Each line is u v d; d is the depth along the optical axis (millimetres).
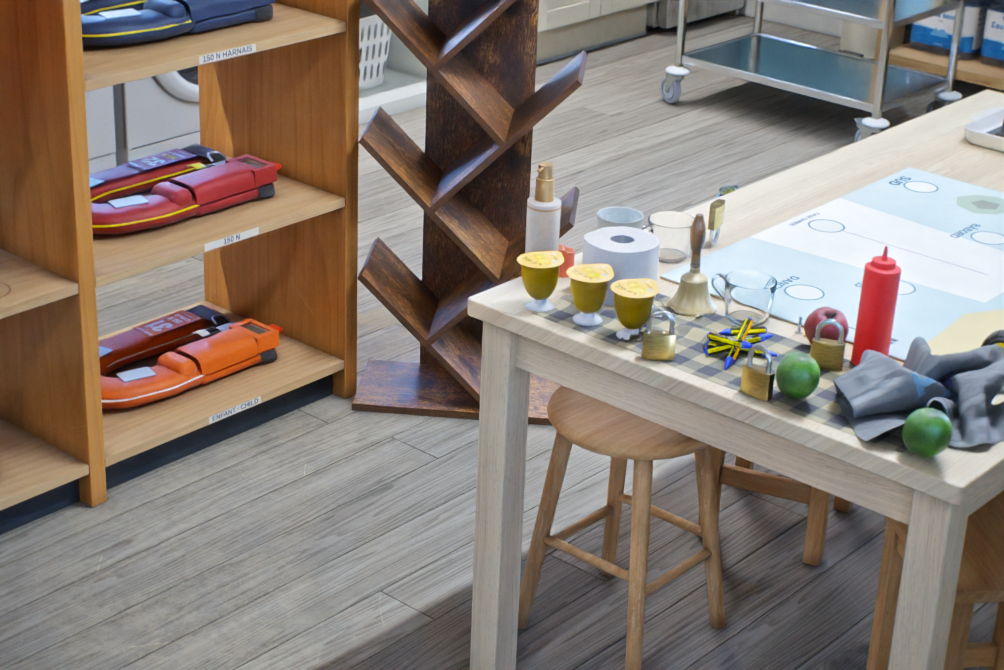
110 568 3588
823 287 3081
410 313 4205
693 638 3446
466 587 3578
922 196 3527
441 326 4173
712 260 3174
